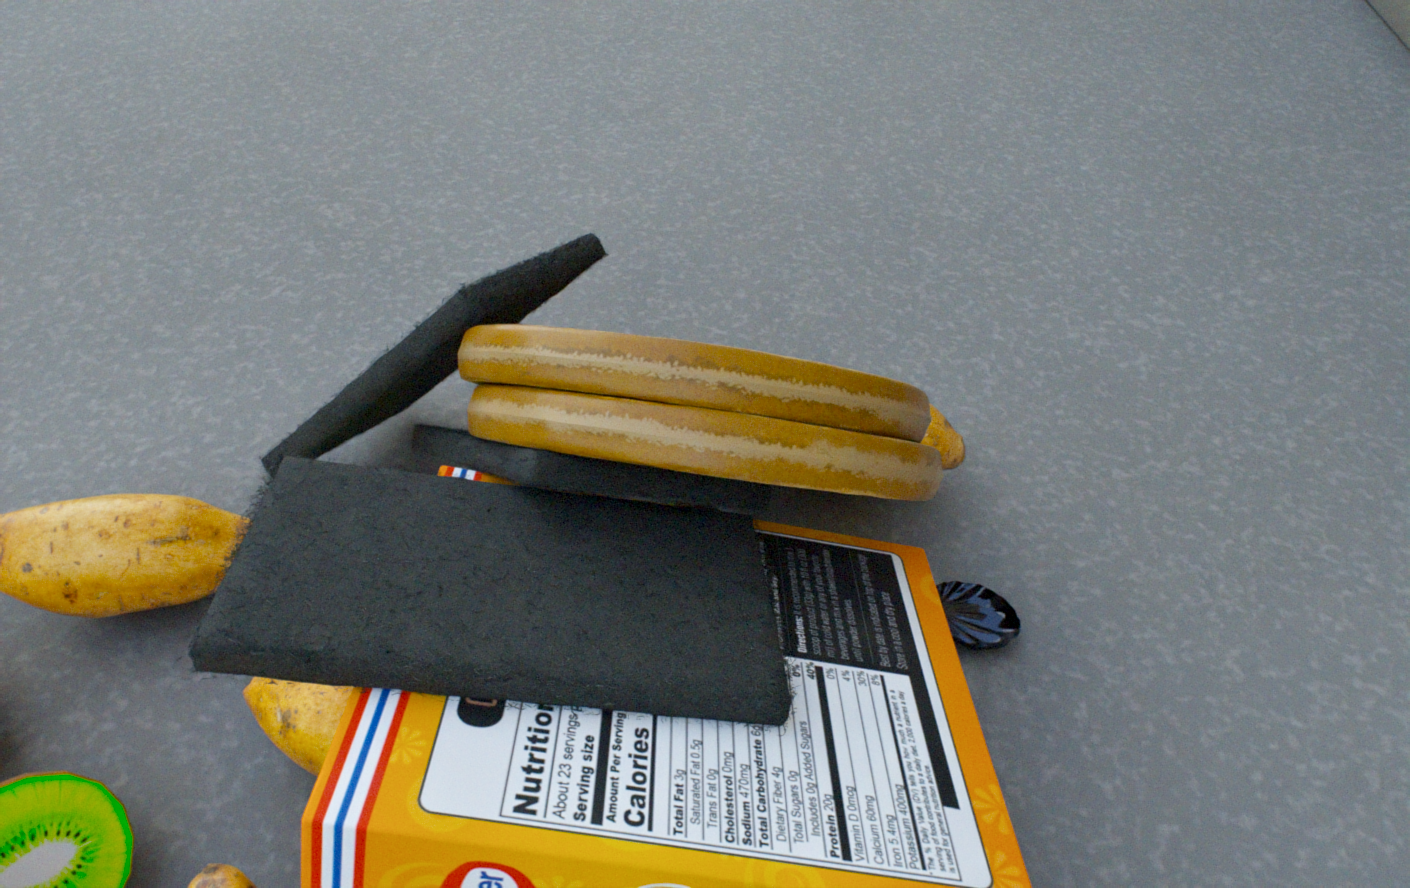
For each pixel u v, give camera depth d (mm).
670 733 274
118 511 392
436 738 256
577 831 242
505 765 254
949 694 310
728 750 273
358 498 314
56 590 388
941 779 280
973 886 252
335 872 240
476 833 236
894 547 371
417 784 244
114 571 387
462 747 256
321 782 239
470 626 277
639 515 337
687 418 295
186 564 395
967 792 277
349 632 266
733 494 341
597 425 300
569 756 260
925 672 316
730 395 297
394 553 296
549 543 314
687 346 297
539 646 275
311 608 270
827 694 299
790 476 298
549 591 295
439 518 314
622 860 238
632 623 291
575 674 270
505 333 323
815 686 301
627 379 299
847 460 304
